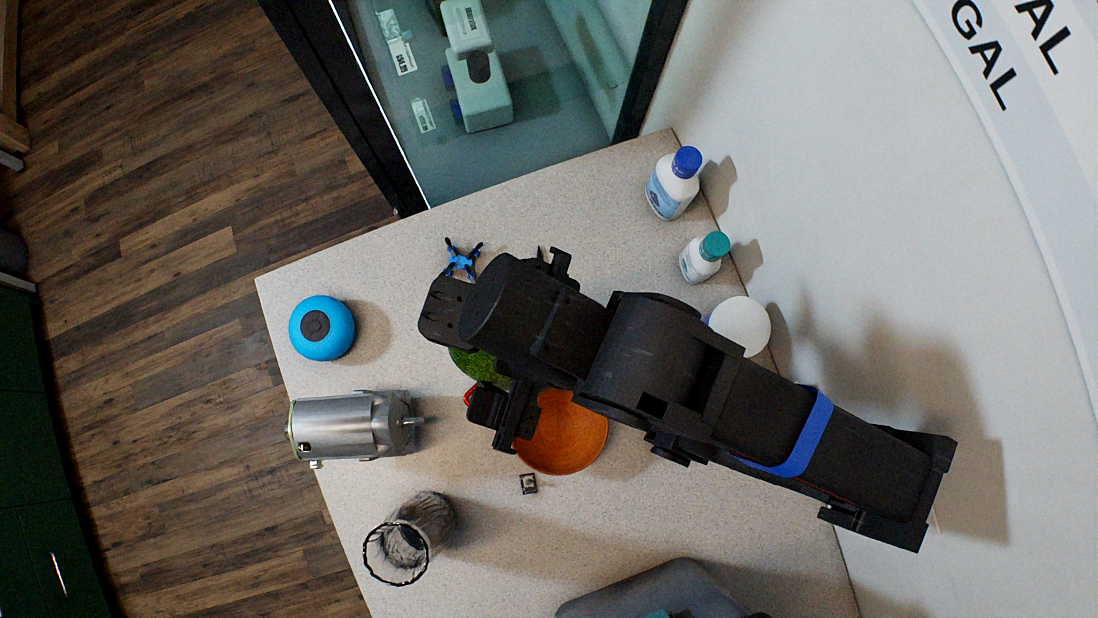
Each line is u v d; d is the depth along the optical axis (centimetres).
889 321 52.4
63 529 144.2
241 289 173.9
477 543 78.1
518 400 50.4
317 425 65.5
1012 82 28.8
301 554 162.3
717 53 65.3
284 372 81.2
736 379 35.0
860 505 37.7
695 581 66.2
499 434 50.4
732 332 73.2
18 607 114.3
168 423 167.2
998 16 27.6
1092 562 32.0
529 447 77.9
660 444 66.9
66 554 141.0
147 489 163.9
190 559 161.0
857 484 36.7
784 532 78.6
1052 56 25.2
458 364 57.8
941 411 48.0
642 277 83.8
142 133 181.8
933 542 54.1
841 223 55.0
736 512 79.0
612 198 85.5
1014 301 35.6
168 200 178.1
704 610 56.9
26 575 122.0
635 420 34.5
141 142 181.2
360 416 65.7
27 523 130.5
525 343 38.3
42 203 177.8
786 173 61.7
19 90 185.1
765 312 73.6
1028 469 37.9
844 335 61.6
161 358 170.3
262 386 169.6
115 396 168.1
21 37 189.1
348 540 77.8
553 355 37.6
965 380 43.5
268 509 164.1
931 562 55.3
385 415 66.0
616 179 85.9
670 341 33.7
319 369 81.3
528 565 77.7
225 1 190.0
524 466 79.7
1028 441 37.4
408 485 79.1
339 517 78.3
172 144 181.1
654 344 33.7
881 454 37.2
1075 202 27.3
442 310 44.9
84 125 182.4
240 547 162.1
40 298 172.5
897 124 41.7
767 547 78.3
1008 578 42.5
